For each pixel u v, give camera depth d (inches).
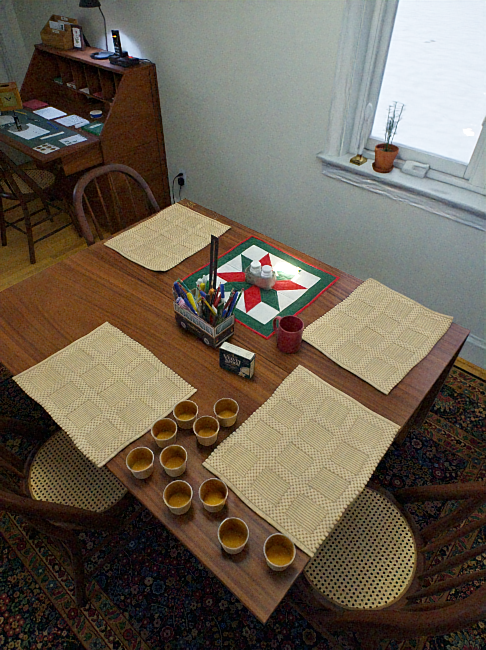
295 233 108.49
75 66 118.67
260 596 37.29
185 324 59.44
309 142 92.31
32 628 59.94
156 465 45.86
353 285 67.30
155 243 74.99
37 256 122.34
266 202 109.43
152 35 105.26
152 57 109.02
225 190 116.92
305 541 40.18
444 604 36.23
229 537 40.51
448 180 80.74
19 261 120.63
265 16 84.11
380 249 94.67
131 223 125.28
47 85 127.64
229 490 43.95
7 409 85.52
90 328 60.39
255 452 46.76
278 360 56.31
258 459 46.26
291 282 67.61
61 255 122.72
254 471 45.20
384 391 52.45
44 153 99.74
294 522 41.58
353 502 54.53
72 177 125.10
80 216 78.35
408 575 48.61
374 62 79.00
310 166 95.29
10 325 60.77
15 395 87.94
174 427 47.64
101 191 118.43
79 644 58.67
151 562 65.95
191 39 98.35
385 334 59.52
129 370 54.77
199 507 42.71
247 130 101.46
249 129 100.92
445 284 88.86
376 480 75.34
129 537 63.16
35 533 68.35
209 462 45.86
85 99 124.98
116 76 108.77
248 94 96.05
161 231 77.65
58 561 65.99
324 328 60.33
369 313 62.61
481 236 79.12
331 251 103.95
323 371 55.03
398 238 90.40
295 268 70.13
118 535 68.70
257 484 44.28
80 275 68.84
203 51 97.92
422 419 75.00
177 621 60.59
